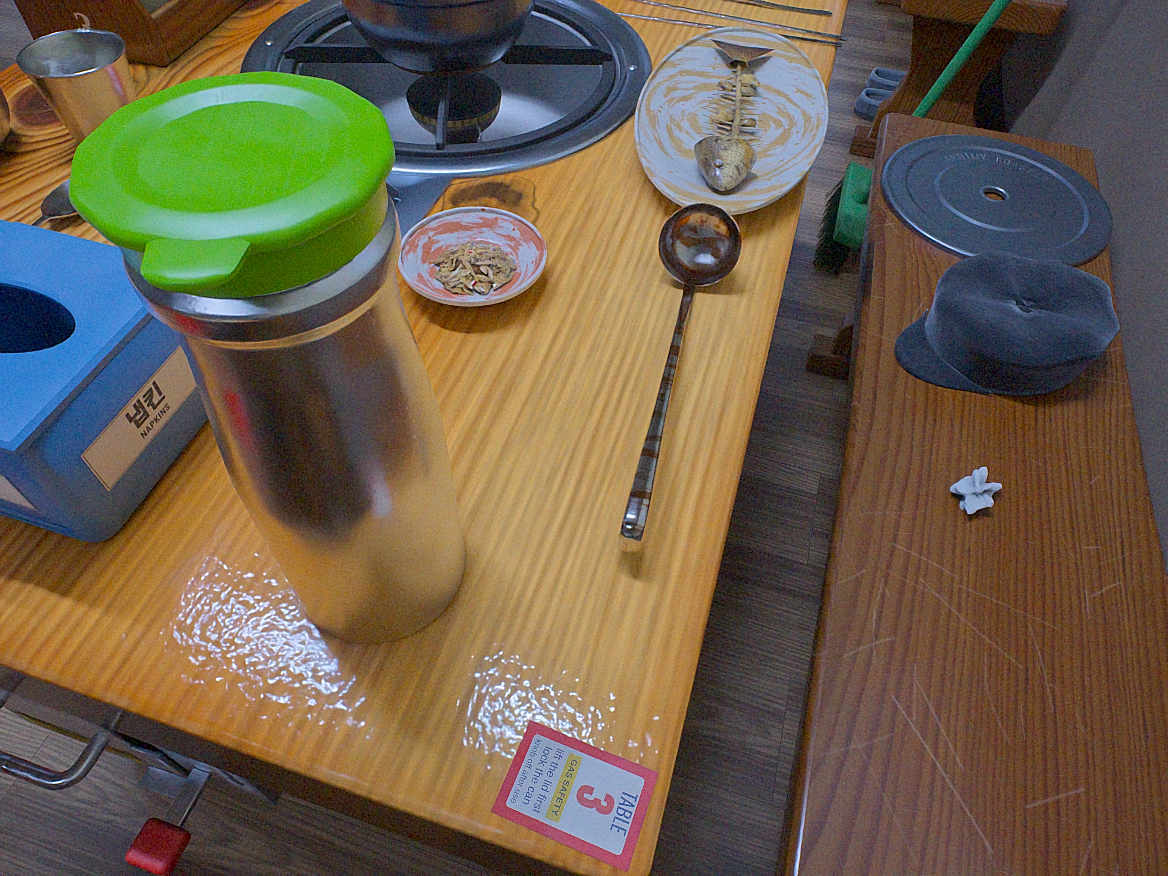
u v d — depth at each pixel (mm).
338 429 257
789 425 1401
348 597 334
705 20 794
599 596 394
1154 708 653
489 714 356
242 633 377
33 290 389
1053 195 1094
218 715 353
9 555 399
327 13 777
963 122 1817
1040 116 1626
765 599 1188
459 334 506
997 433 833
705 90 690
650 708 360
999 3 1297
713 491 436
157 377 402
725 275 528
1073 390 875
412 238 534
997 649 681
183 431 434
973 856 580
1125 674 671
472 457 446
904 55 2279
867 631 688
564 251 561
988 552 742
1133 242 1071
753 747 1052
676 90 681
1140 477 802
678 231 541
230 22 761
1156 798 609
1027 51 1856
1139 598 716
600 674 370
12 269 396
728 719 1074
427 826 347
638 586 399
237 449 265
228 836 967
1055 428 839
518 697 362
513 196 599
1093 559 740
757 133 649
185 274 180
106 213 192
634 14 792
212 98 227
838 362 1442
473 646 376
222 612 383
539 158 624
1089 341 813
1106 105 1293
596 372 489
